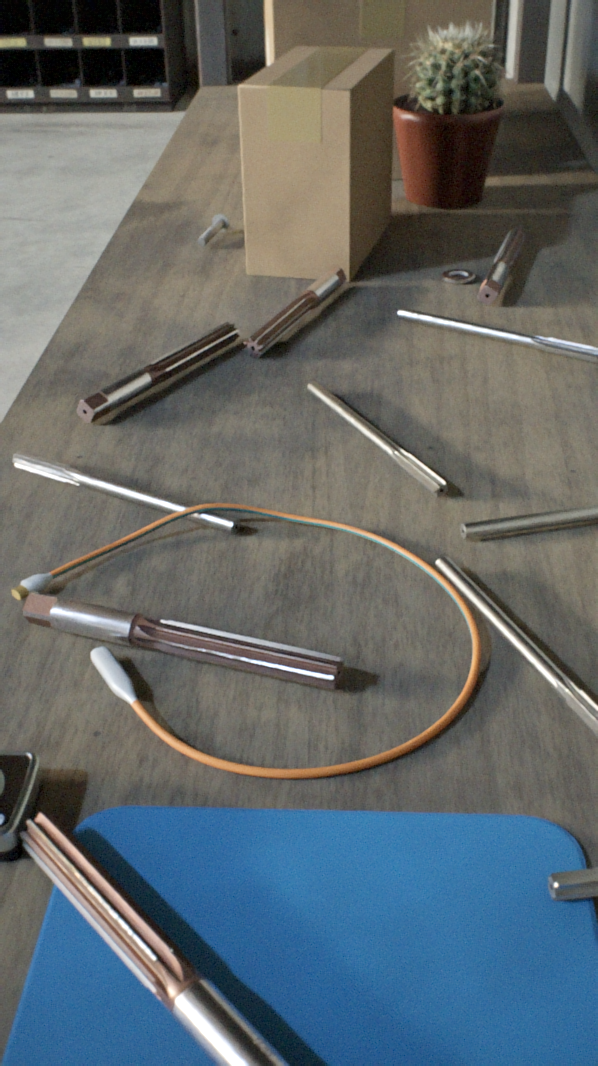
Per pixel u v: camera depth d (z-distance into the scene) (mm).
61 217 2150
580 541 709
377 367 929
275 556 701
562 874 476
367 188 1112
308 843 506
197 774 546
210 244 1192
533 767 546
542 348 943
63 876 478
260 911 476
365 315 1022
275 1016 435
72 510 751
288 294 1069
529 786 536
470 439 823
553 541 710
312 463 798
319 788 537
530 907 475
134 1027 432
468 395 883
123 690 586
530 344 946
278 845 505
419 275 1104
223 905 478
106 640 626
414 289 1074
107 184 2329
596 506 721
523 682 598
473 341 970
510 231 1166
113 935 452
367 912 474
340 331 993
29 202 2235
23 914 479
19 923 476
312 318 1019
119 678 592
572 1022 430
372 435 809
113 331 1002
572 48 1747
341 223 1063
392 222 1242
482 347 959
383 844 505
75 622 626
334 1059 419
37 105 2855
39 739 569
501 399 876
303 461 801
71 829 518
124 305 1053
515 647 610
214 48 1813
